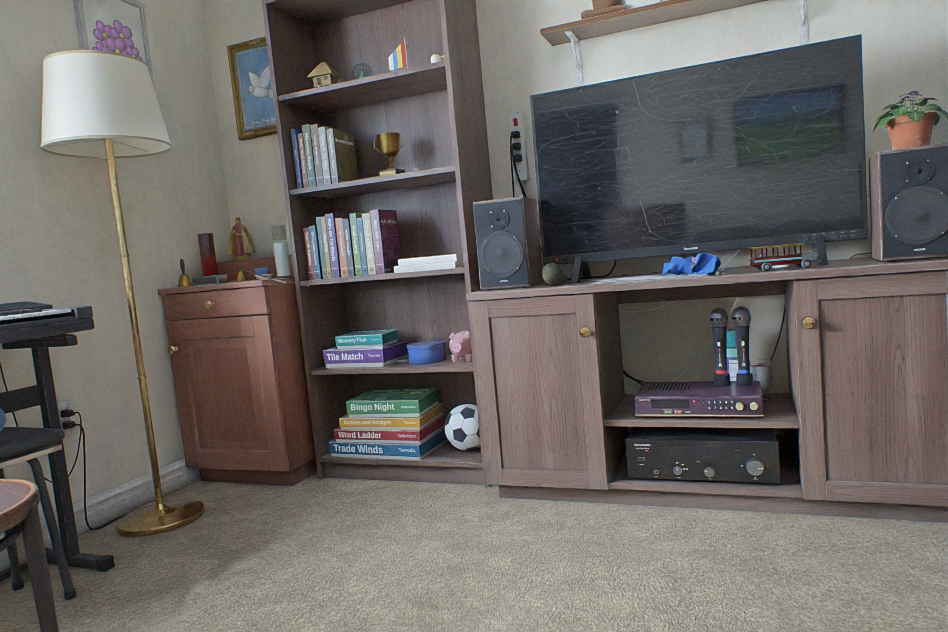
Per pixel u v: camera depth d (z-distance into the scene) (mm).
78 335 2320
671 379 2403
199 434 2664
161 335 2649
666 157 2086
